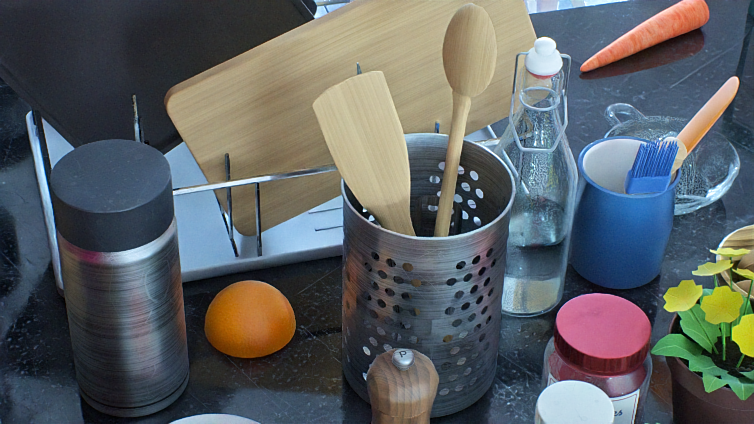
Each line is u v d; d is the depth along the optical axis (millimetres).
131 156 1073
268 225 1310
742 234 1267
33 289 1261
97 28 1277
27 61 1277
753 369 1097
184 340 1149
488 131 1428
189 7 1290
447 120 1294
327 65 1224
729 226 1345
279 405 1164
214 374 1188
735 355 1107
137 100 1332
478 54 1078
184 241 1307
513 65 1278
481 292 1095
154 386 1135
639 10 1629
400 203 1083
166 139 1364
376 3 1201
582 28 1598
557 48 1567
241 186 1275
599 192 1221
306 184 1294
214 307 1211
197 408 1159
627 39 1544
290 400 1168
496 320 1139
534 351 1216
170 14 1289
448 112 1289
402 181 1072
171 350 1129
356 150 1040
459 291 1107
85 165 1063
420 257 1054
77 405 1159
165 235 1071
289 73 1219
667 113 1479
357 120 1026
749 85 1521
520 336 1229
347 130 1028
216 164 1254
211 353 1206
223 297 1211
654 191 1209
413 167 1156
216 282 1273
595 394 1024
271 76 1215
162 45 1305
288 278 1278
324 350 1212
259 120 1239
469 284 1080
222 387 1177
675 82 1522
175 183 1370
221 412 1157
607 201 1220
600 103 1490
